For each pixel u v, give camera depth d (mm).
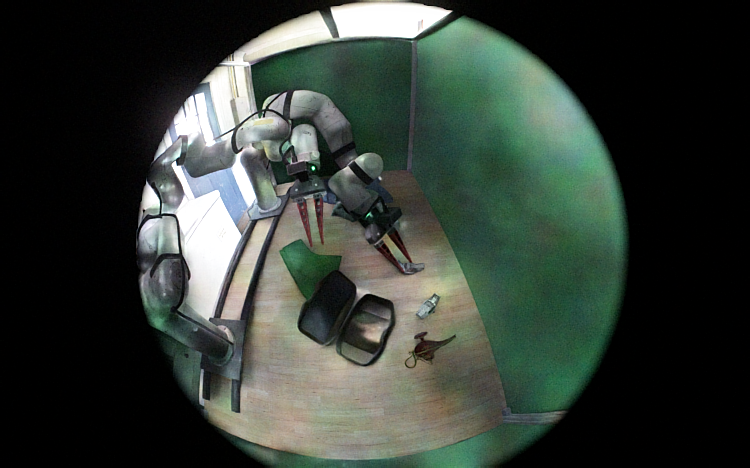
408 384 354
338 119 418
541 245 245
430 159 717
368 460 216
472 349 400
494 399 300
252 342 399
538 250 253
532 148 221
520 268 304
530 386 226
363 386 352
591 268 141
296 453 211
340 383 354
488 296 423
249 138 303
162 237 172
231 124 1617
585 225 149
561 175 177
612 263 103
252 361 362
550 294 223
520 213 291
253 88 539
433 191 745
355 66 586
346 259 605
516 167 275
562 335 183
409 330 447
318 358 393
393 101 749
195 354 710
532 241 267
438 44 357
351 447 244
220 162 323
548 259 230
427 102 608
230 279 527
